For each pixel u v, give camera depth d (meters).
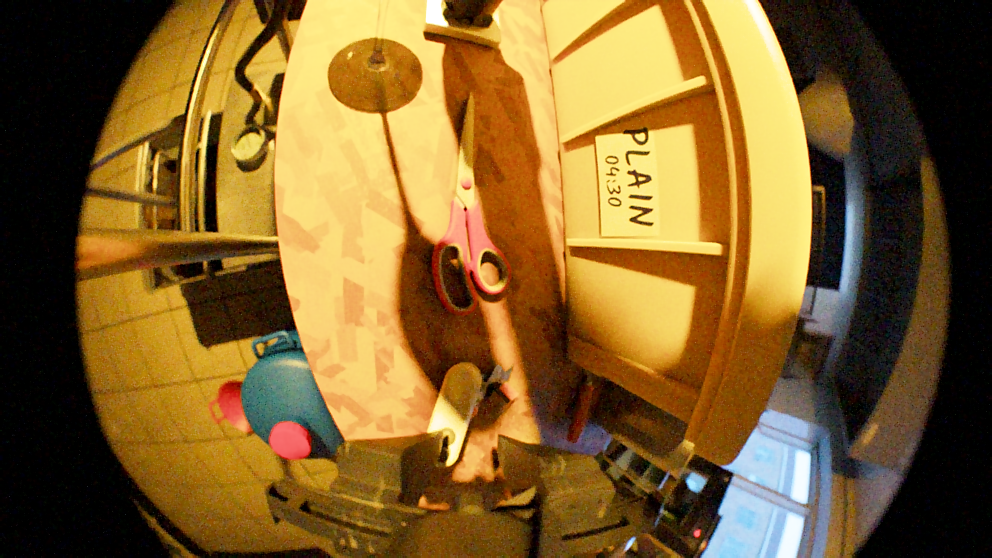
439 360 0.202
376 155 0.147
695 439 0.130
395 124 0.149
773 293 0.082
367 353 0.164
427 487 0.208
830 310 1.360
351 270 0.151
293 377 0.332
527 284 0.246
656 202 0.157
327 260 0.140
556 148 0.242
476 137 0.189
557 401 0.309
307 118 0.110
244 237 0.142
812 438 0.960
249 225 0.235
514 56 0.192
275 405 0.295
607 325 0.223
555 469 0.075
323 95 0.111
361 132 0.136
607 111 0.172
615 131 0.170
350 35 0.105
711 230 0.124
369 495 0.055
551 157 0.240
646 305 0.181
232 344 0.458
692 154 0.122
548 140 0.234
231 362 0.453
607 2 0.122
